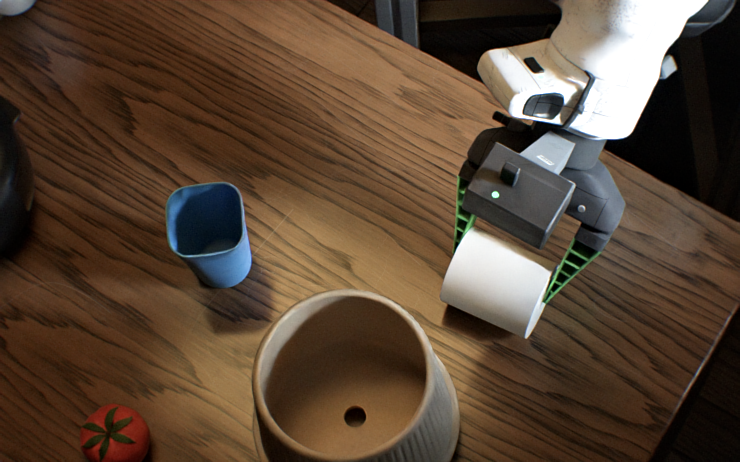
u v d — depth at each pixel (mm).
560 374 1232
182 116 1347
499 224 1054
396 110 1336
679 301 1250
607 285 1259
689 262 1262
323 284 1276
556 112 1092
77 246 1304
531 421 1218
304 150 1326
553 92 1083
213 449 1225
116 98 1359
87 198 1321
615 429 1210
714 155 2129
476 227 1287
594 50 1080
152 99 1356
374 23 2410
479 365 1239
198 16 1387
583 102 1086
